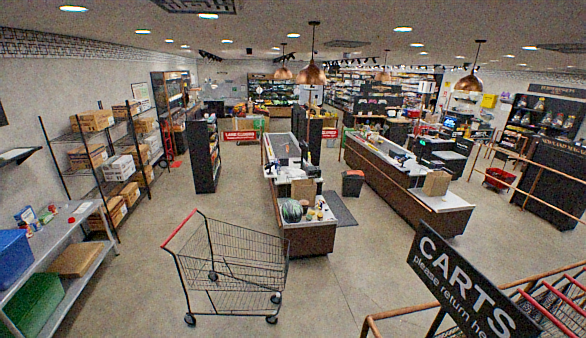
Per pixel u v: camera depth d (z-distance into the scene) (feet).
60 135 8.673
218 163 17.390
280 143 15.629
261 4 5.343
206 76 35.589
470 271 2.164
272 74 34.403
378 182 14.640
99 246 8.492
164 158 19.105
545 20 4.773
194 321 6.822
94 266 7.852
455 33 7.578
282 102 38.450
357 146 17.333
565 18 4.381
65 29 7.545
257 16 6.606
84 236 9.795
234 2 4.738
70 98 9.253
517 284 4.944
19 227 5.947
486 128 26.367
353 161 18.139
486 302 1.988
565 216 11.412
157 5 4.854
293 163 12.379
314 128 14.150
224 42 13.283
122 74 13.625
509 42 8.168
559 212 11.700
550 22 4.862
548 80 21.829
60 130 8.677
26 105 7.070
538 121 23.004
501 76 26.728
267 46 15.343
